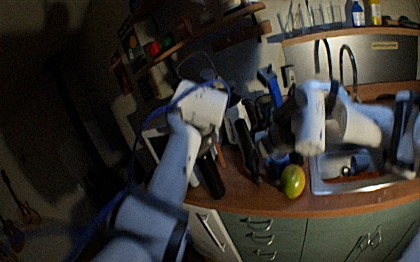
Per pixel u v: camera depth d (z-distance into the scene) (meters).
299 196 0.485
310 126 0.242
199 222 0.873
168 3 0.882
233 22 0.800
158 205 0.215
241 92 1.013
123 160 2.612
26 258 0.750
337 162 0.662
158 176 0.250
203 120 0.350
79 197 1.980
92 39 1.402
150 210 0.207
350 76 0.604
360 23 0.394
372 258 0.417
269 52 0.800
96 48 1.449
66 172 1.820
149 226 0.186
